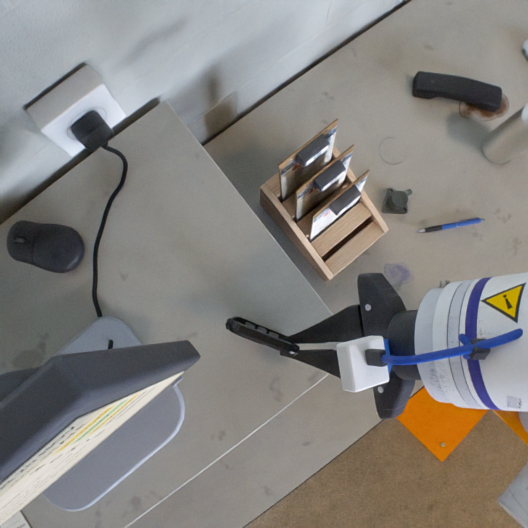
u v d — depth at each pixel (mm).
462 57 868
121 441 555
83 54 448
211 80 675
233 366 579
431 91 827
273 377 578
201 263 591
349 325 423
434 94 831
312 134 853
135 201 598
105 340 565
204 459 569
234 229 594
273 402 576
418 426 1691
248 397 576
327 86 861
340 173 629
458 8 878
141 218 596
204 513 793
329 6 707
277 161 848
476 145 852
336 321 435
